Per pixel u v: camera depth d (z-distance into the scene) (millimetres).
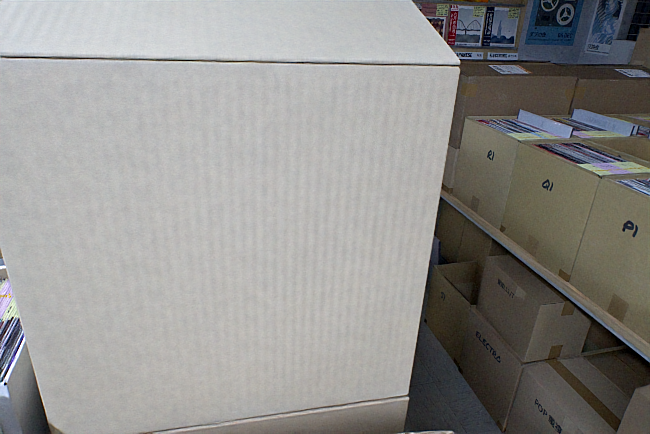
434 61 355
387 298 440
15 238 340
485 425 1821
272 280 404
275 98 340
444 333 2205
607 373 1636
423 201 404
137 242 362
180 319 400
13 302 504
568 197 1354
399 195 396
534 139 1561
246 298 406
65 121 315
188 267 381
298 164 365
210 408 448
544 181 1443
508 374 1732
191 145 340
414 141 379
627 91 2005
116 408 424
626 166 1363
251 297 407
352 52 347
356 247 409
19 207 332
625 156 1437
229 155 350
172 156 341
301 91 342
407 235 415
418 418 1838
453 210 2604
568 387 1566
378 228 405
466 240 2502
